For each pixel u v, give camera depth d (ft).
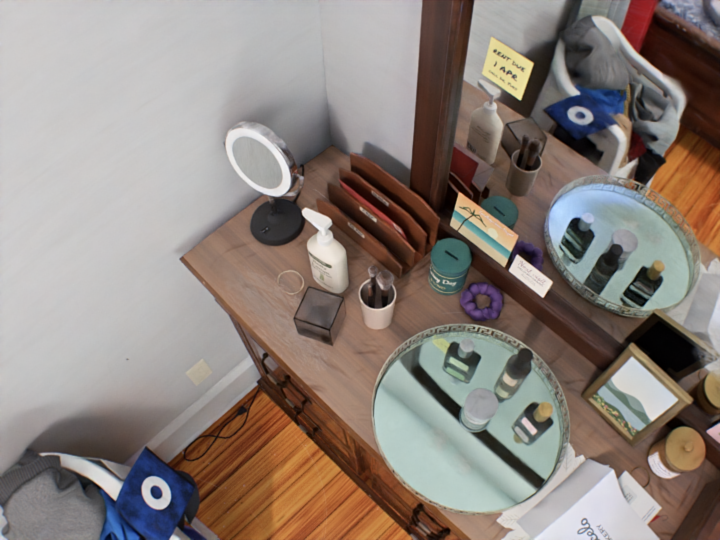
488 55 2.667
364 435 3.466
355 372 3.675
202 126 3.588
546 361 3.703
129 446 5.508
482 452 3.379
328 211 4.158
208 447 6.394
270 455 6.360
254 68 3.589
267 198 4.383
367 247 4.061
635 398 3.209
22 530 3.437
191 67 3.192
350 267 4.069
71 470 3.903
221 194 4.190
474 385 3.600
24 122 2.559
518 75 2.613
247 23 3.280
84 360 4.133
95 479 3.972
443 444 3.409
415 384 3.608
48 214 3.052
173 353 5.074
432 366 3.669
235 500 6.089
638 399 3.193
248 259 4.105
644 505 3.183
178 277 4.431
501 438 3.421
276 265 4.079
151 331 4.599
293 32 3.624
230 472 6.251
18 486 3.420
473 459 3.358
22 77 2.391
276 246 4.160
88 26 2.497
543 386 3.589
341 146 4.748
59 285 3.465
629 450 3.382
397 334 3.809
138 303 4.239
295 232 4.151
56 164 2.886
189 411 5.986
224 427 6.520
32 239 3.064
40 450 4.347
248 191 4.416
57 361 3.887
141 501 3.935
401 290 3.976
